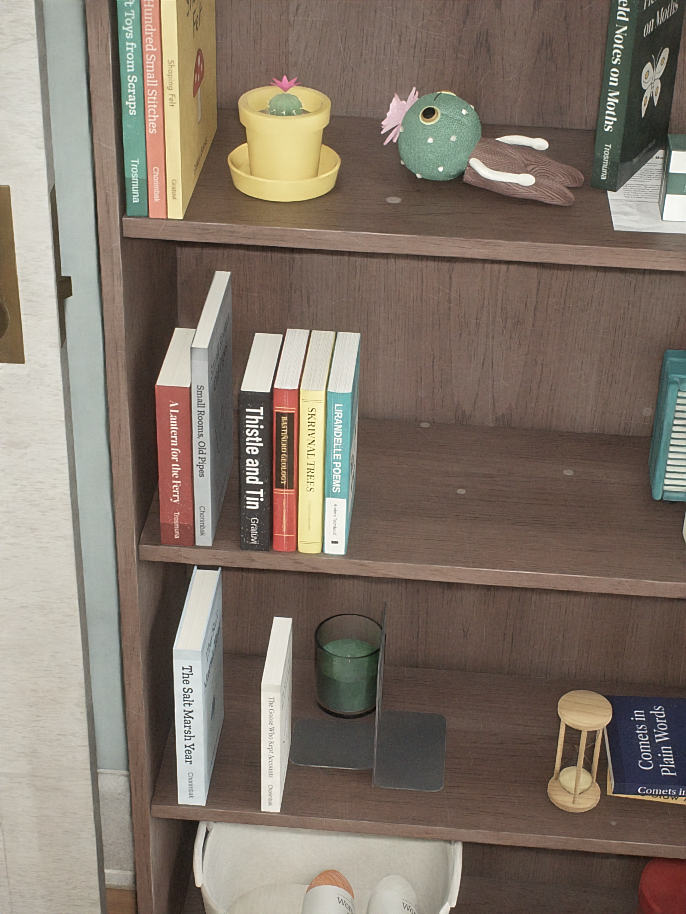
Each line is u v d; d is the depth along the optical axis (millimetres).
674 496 1690
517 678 1992
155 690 1790
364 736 1900
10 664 1893
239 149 1513
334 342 1610
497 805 1818
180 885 2087
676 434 1653
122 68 1368
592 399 1788
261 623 1987
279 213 1451
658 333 1740
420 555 1618
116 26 1364
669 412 1638
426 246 1426
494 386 1790
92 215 1766
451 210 1465
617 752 1839
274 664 1732
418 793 1829
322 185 1473
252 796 1819
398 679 1985
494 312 1742
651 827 1796
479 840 1794
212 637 1774
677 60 1555
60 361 1679
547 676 1996
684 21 1564
